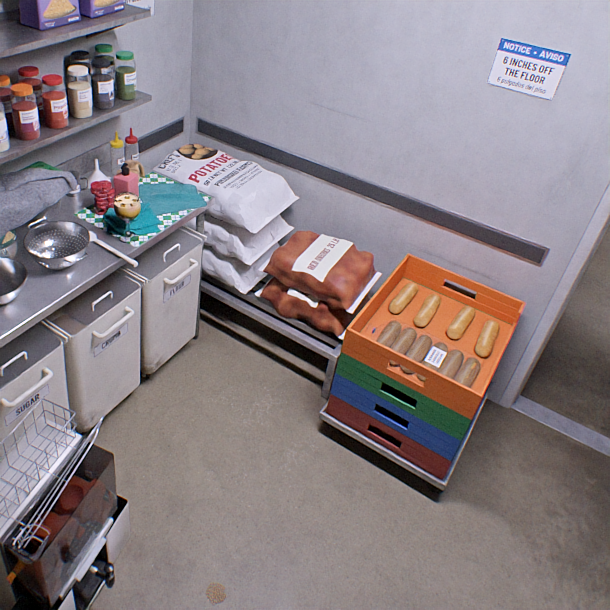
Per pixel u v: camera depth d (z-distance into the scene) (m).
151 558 2.268
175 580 2.209
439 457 2.421
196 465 2.603
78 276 2.201
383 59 2.554
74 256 2.162
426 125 2.572
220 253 3.012
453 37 2.349
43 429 2.015
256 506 2.468
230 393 2.938
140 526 2.366
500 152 2.439
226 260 3.042
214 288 3.116
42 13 2.074
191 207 2.627
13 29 2.091
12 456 1.929
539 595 2.254
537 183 2.408
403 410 2.422
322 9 2.615
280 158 3.104
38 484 1.856
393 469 2.653
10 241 2.313
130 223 2.462
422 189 2.717
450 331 2.579
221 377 3.017
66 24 2.178
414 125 2.604
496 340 2.605
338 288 2.709
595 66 2.114
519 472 2.684
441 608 2.193
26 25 2.137
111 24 2.257
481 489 2.602
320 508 2.479
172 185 2.768
